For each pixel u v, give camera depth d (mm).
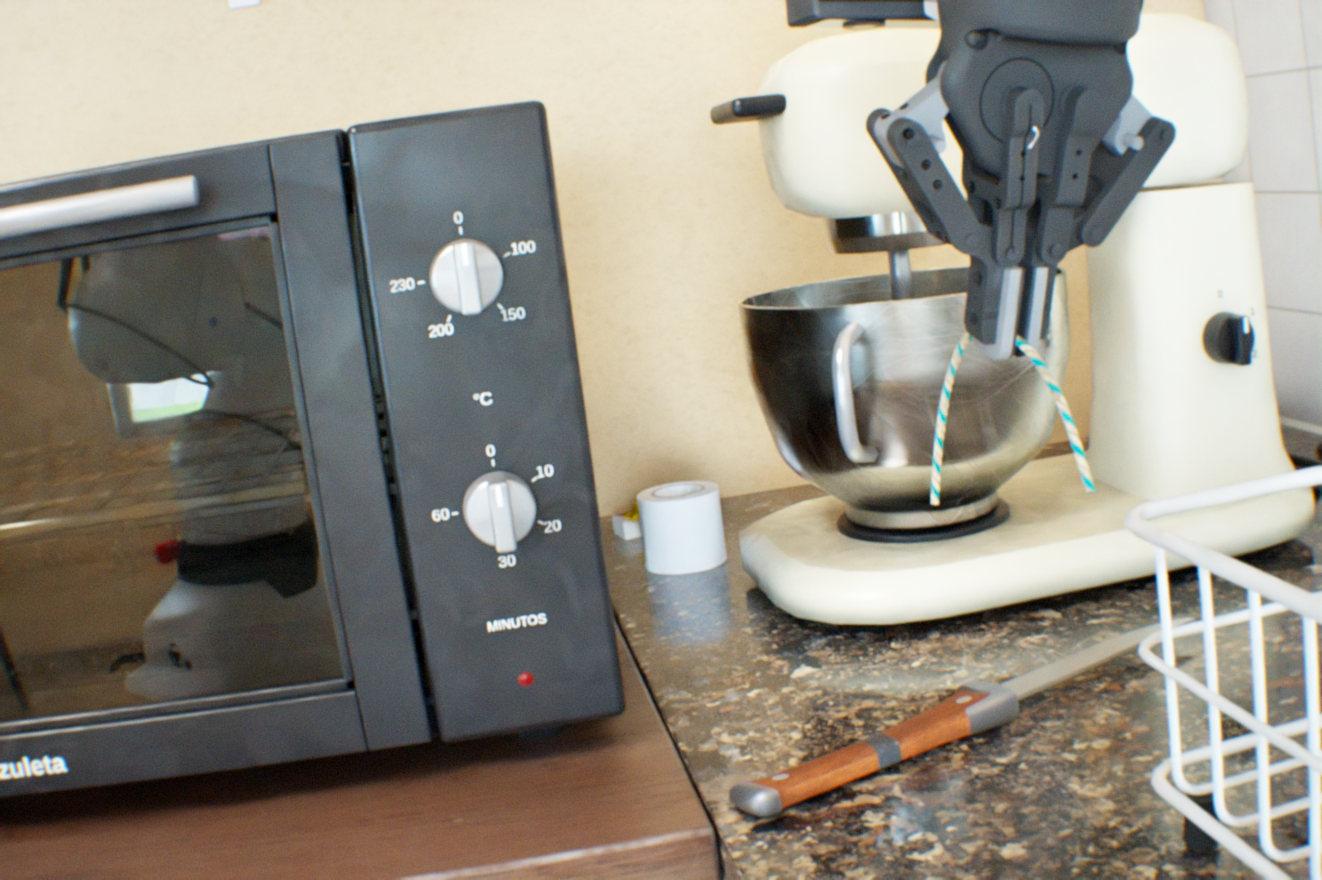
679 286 1104
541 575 617
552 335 602
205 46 1018
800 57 760
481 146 586
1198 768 530
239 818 602
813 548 812
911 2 528
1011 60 470
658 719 674
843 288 916
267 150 570
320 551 602
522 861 538
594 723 678
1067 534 768
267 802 618
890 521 805
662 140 1086
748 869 509
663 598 875
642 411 1114
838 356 712
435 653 614
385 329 590
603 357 1103
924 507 792
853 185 751
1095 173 515
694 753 626
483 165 587
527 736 665
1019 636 718
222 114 1028
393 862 546
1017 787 543
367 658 607
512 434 606
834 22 531
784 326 765
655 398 1114
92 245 566
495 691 621
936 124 479
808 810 552
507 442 606
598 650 626
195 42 1016
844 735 624
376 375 898
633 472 1120
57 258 565
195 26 1014
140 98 1015
